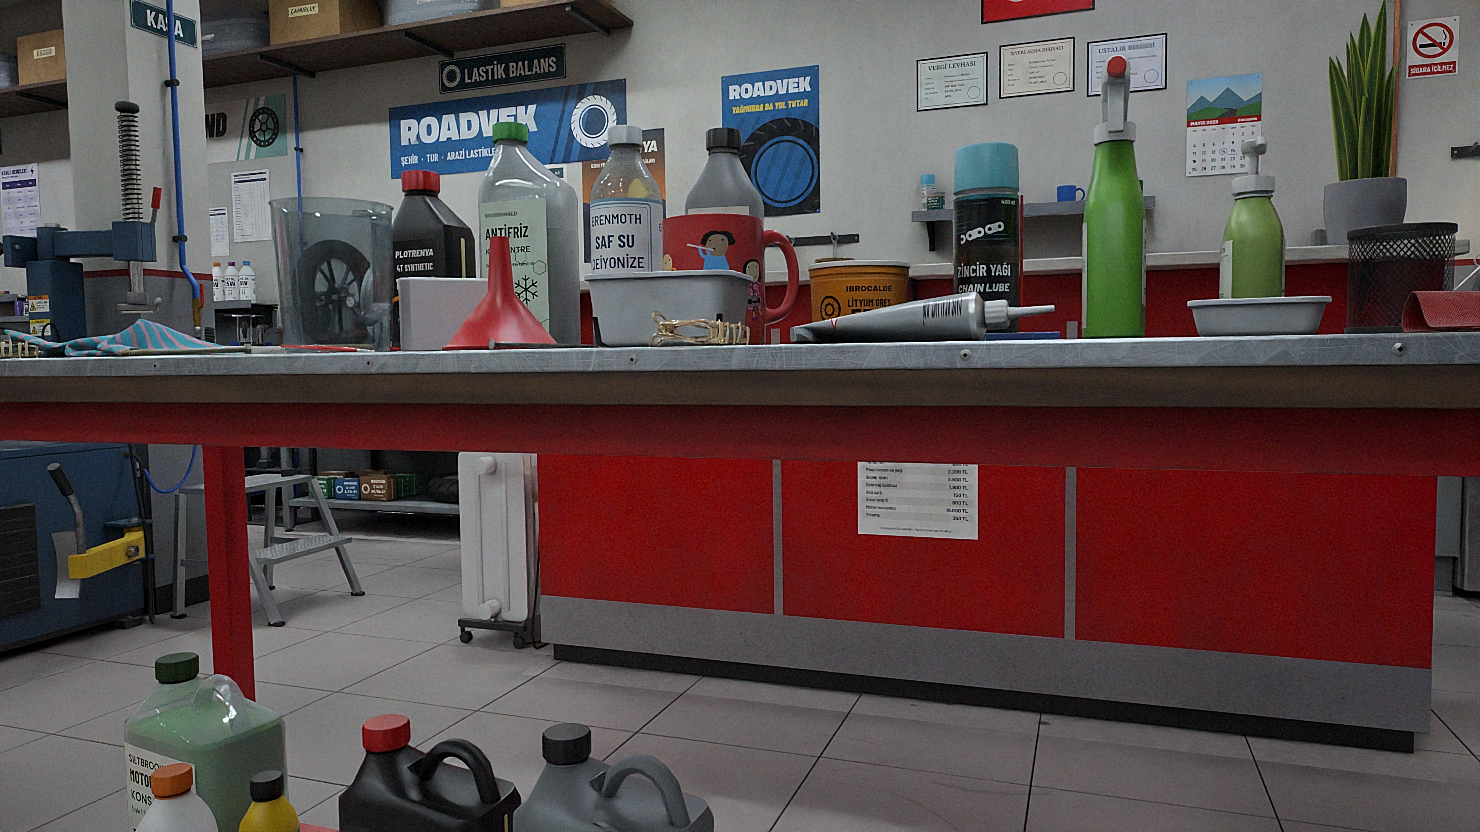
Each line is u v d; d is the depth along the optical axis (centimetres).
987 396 58.6
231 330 596.8
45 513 301.6
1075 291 225.2
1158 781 198.7
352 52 525.7
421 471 554.2
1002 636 236.1
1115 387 56.0
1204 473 218.3
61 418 91.5
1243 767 204.7
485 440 75.2
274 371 77.6
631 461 268.1
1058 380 57.1
